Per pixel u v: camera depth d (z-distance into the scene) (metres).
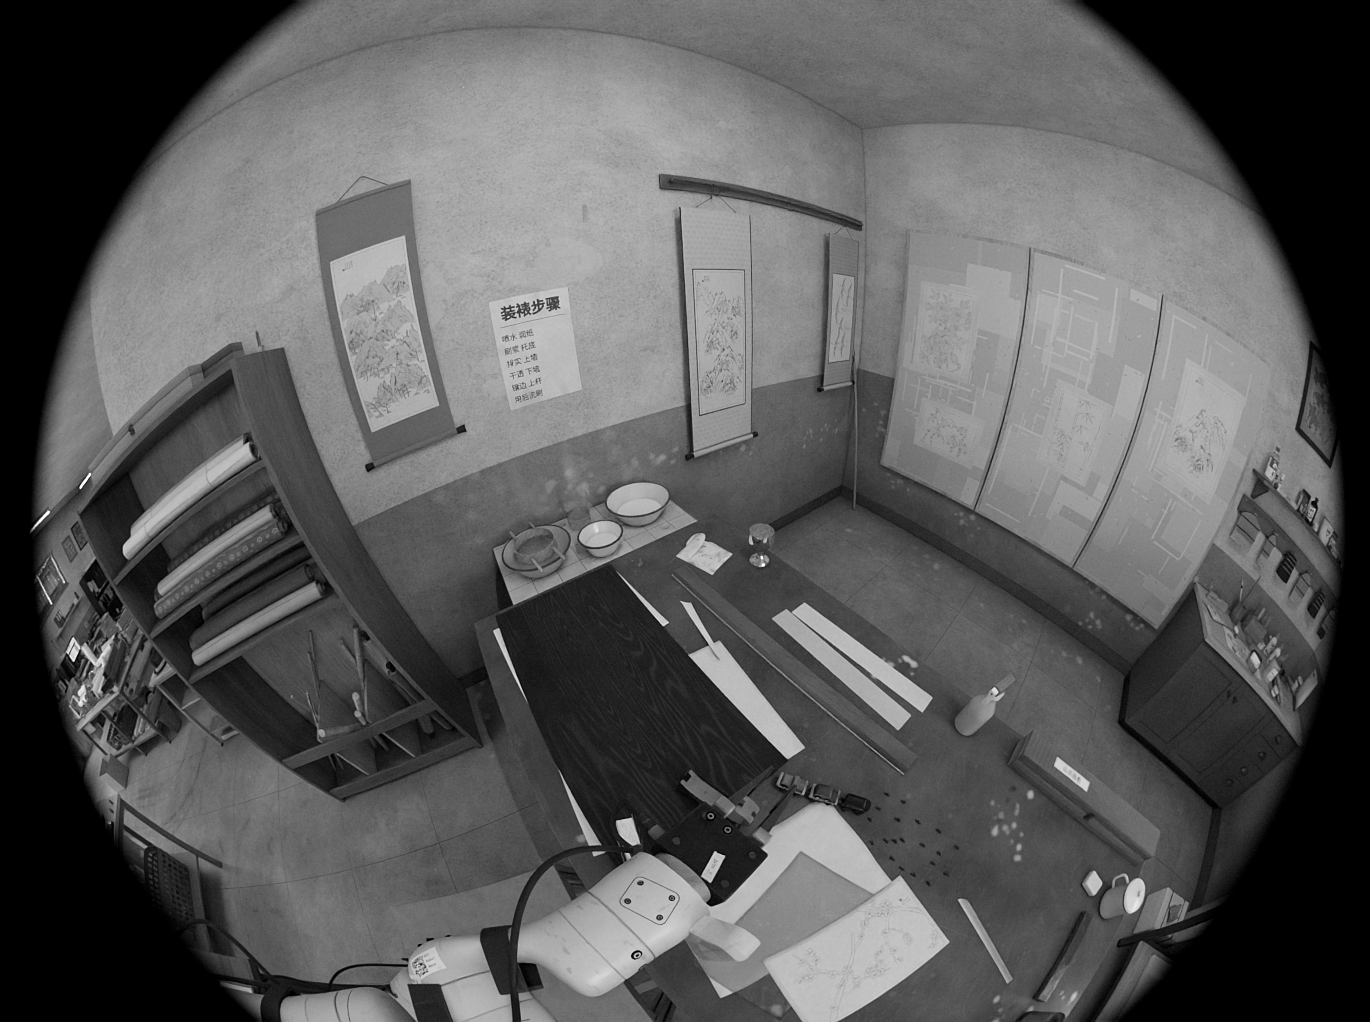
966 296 1.505
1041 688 1.363
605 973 0.107
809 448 2.501
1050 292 1.071
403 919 0.327
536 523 1.568
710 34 0.596
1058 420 1.338
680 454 1.870
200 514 0.545
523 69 0.542
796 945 0.370
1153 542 0.948
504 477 1.386
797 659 0.920
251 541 0.570
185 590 0.397
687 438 1.848
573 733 0.786
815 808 0.612
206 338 0.379
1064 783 0.421
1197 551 0.666
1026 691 1.382
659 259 1.303
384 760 1.220
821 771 0.681
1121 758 0.806
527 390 1.281
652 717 0.823
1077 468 1.317
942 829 0.503
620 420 1.585
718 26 0.537
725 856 0.208
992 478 1.837
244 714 0.645
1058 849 0.335
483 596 1.555
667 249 1.295
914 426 2.199
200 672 0.441
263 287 0.477
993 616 1.844
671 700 0.860
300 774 0.810
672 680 0.908
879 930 0.358
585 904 0.151
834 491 2.980
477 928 0.369
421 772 1.263
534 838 1.100
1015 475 1.692
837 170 1.469
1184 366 0.533
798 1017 0.230
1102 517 1.239
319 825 0.837
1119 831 0.240
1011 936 0.223
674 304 1.450
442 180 0.692
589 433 1.526
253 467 0.507
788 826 0.588
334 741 0.909
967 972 0.200
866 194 1.661
